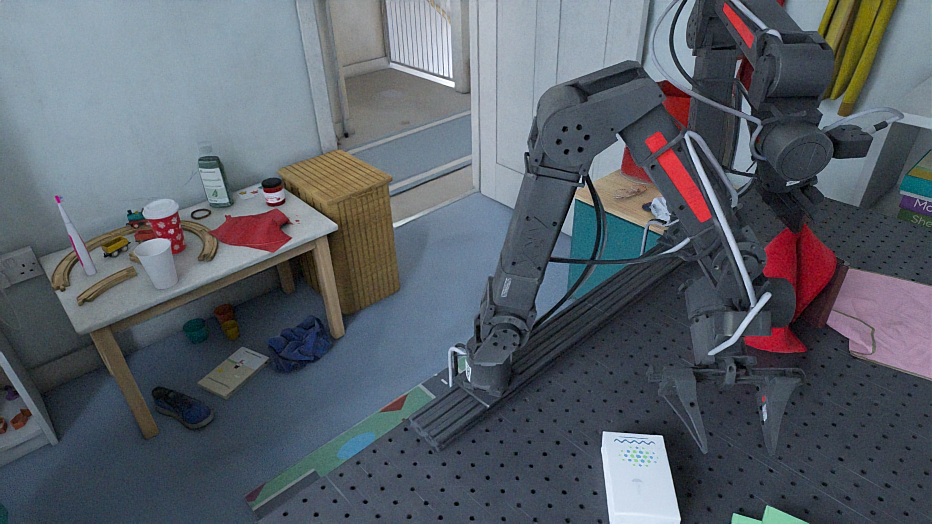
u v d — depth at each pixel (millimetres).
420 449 737
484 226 2714
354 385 1895
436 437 731
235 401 1853
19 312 1781
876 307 939
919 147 1572
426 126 3777
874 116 1641
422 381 1901
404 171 3223
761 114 739
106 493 1588
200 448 1704
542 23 2261
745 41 766
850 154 741
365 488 693
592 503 667
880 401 779
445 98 4256
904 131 1445
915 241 1099
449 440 737
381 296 2263
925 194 1367
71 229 1567
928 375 814
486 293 741
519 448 734
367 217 2056
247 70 1945
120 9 1642
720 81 914
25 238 1713
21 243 1711
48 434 1703
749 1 776
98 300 1547
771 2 771
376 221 2092
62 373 1927
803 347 862
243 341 2091
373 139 3617
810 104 695
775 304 685
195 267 1664
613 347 882
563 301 768
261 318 2197
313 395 1864
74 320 1479
